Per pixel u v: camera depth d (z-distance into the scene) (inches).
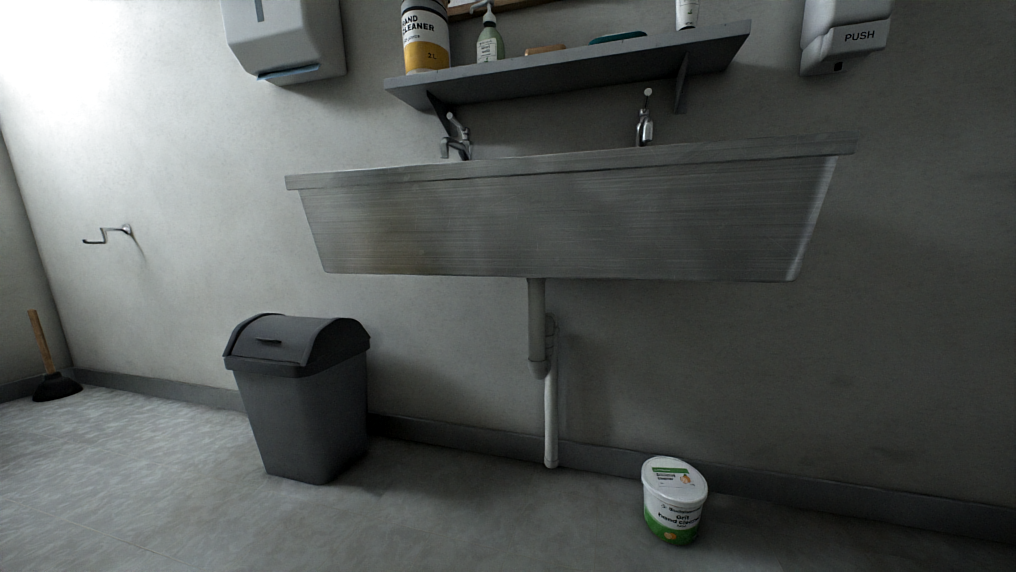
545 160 18.40
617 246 18.97
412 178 20.75
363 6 34.89
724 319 31.55
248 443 44.24
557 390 36.27
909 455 29.70
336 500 34.42
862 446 30.55
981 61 23.71
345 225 23.41
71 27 46.59
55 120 51.33
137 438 45.71
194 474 38.53
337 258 24.49
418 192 21.18
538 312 27.33
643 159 17.09
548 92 31.41
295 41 32.77
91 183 51.99
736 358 31.95
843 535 29.67
